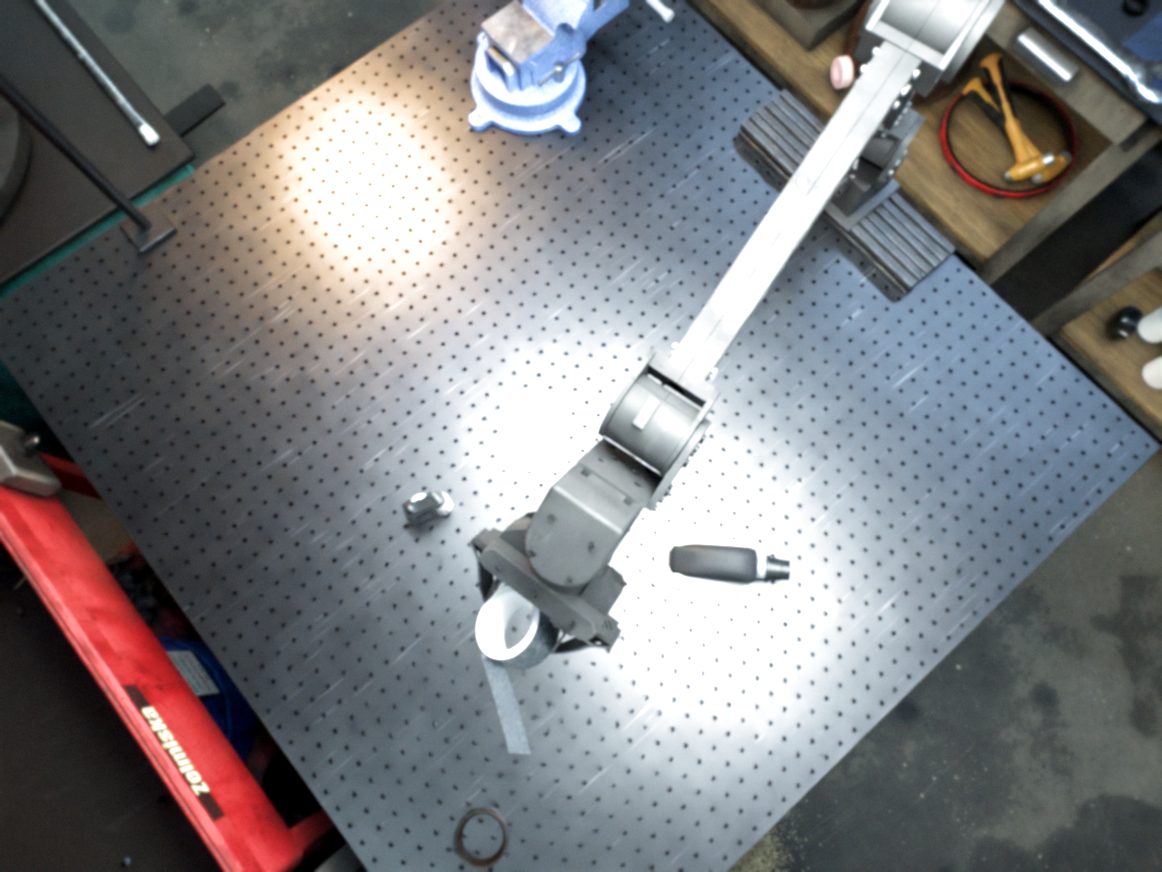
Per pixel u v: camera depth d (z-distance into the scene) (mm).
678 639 1015
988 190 1871
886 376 1107
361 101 1217
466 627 1018
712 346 583
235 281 1138
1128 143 1391
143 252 1143
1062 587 1869
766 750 982
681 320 1127
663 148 1198
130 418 1086
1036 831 1736
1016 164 1863
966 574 1038
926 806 1747
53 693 1125
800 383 1112
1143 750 1779
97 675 946
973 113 1939
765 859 1717
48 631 1146
